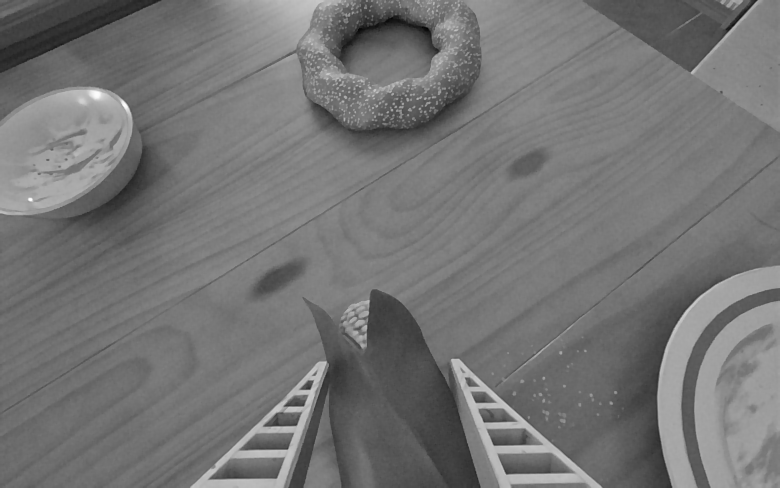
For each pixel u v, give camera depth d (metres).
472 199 0.237
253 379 0.200
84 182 0.253
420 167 0.250
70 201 0.211
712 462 0.160
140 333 0.214
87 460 0.189
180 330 0.213
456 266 0.220
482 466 0.106
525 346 0.199
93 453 0.190
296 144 0.264
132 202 0.252
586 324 0.202
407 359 0.155
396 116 0.245
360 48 0.300
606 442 0.179
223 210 0.245
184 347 0.209
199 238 0.237
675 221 0.223
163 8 0.336
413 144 0.258
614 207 0.229
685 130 0.250
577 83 0.272
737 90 1.034
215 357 0.206
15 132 0.245
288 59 0.300
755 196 0.227
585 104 0.264
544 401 0.187
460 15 0.270
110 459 0.188
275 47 0.306
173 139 0.272
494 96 0.271
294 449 0.107
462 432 0.150
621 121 0.256
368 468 0.133
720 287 0.187
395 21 0.311
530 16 0.304
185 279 0.226
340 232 0.233
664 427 0.163
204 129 0.274
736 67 1.006
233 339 0.210
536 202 0.234
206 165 0.261
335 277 0.221
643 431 0.180
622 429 0.181
